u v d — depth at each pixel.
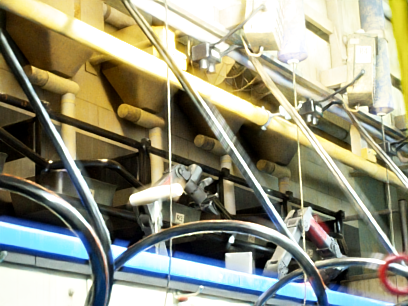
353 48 3.739
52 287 2.287
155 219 3.108
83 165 4.206
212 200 3.852
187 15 3.108
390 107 3.912
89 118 5.355
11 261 2.173
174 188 3.069
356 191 8.849
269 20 3.086
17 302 2.181
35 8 2.574
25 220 4.576
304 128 3.138
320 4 4.039
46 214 4.551
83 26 2.733
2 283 2.153
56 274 2.308
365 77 3.702
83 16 4.927
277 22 3.129
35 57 4.830
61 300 2.305
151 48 5.399
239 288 2.981
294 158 7.392
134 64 2.946
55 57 4.789
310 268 2.129
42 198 1.556
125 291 2.517
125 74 5.399
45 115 1.714
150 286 2.613
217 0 3.295
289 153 6.726
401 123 4.474
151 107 5.448
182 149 6.092
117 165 4.263
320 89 3.844
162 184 3.710
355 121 3.866
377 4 4.032
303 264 2.134
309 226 3.647
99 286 1.535
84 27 2.736
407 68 0.762
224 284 2.888
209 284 2.839
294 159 7.389
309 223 3.651
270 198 6.945
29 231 2.222
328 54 4.009
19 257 2.197
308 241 6.391
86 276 2.404
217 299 2.880
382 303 3.847
